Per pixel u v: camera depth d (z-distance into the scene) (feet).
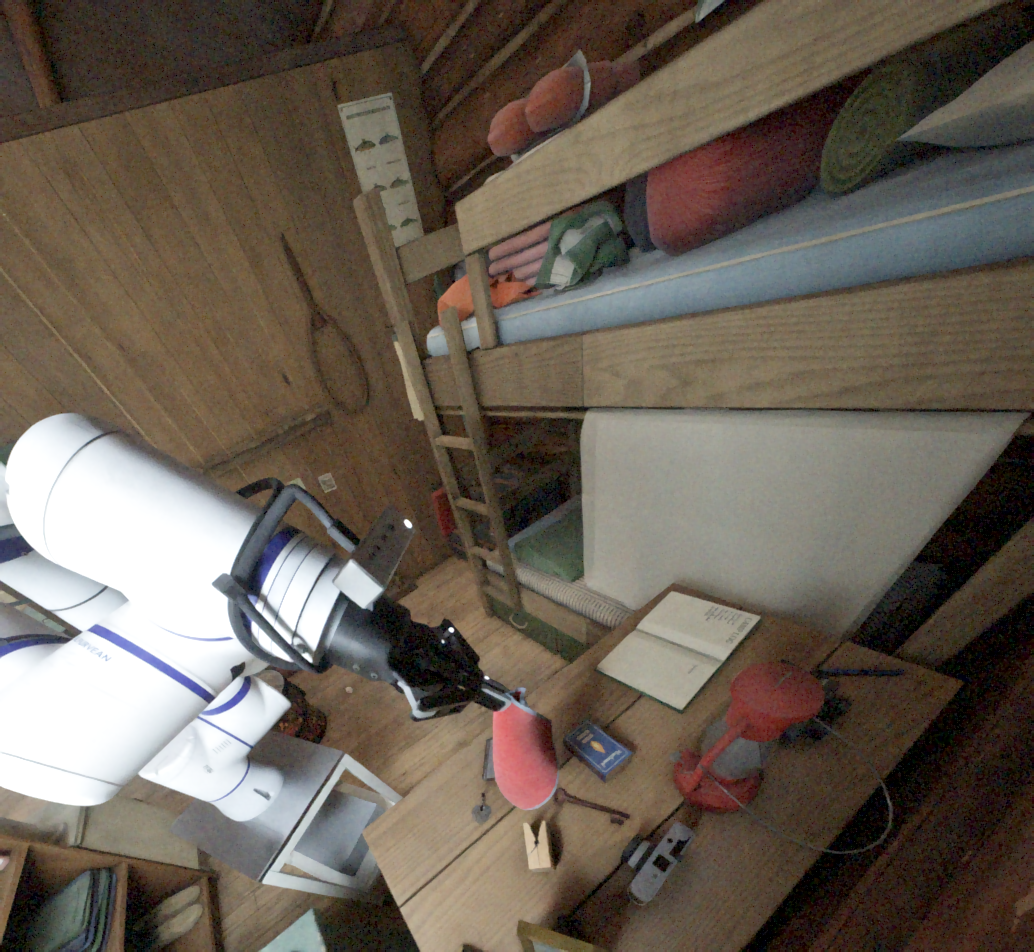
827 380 1.898
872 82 1.885
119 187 4.359
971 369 1.555
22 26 6.070
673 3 3.280
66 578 1.837
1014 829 0.898
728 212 2.245
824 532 4.825
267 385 6.070
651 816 1.956
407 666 0.932
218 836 3.268
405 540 0.797
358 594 0.689
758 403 2.173
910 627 3.711
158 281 4.885
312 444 6.883
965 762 1.418
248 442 6.291
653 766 2.122
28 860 3.864
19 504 0.588
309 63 4.637
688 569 4.953
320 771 3.420
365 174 5.412
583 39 3.779
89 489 0.601
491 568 6.796
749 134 1.986
